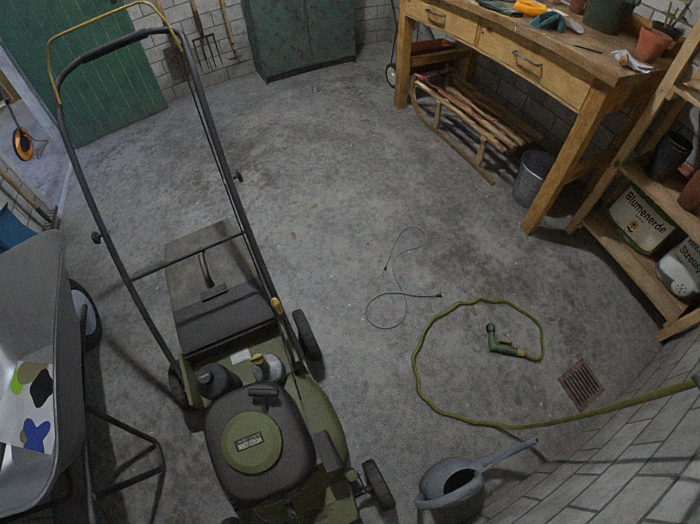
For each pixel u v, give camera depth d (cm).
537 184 138.4
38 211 139.6
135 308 133.7
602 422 87.2
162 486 91.7
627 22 99.4
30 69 158.1
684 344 88.5
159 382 114.3
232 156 190.2
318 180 172.4
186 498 89.8
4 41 136.4
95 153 211.9
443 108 209.3
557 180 115.0
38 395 78.8
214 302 105.7
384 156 181.1
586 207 127.4
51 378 82.3
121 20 169.4
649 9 89.2
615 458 59.5
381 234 149.6
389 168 175.0
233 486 66.2
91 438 100.2
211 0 198.3
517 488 83.7
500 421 100.2
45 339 89.0
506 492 86.0
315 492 80.4
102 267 148.2
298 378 100.3
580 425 95.0
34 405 76.8
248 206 164.7
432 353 116.9
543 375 107.6
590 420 95.3
